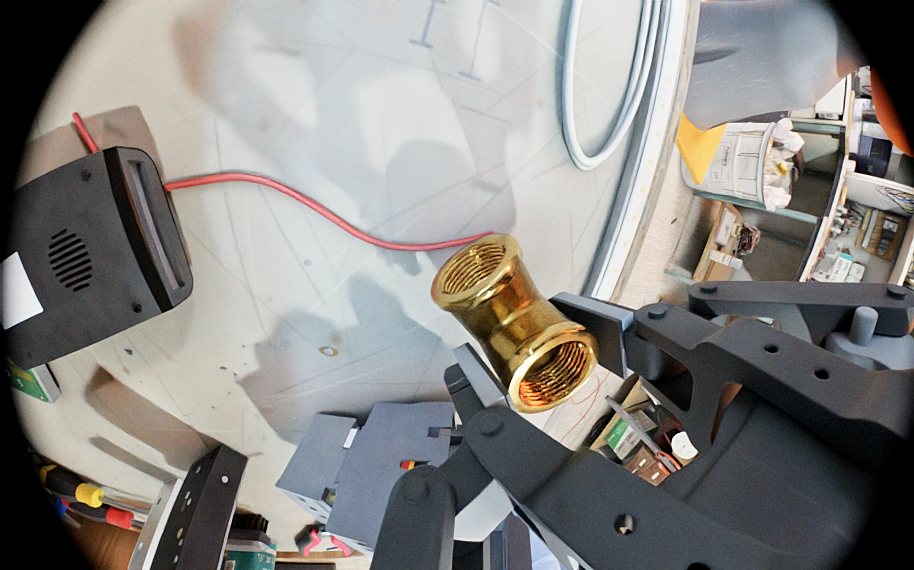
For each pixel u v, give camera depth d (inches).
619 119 4.13
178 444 4.19
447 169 3.80
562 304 3.43
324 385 4.82
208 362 3.76
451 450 4.34
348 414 5.36
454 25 2.80
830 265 27.09
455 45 2.95
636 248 5.92
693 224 53.69
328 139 3.08
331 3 2.19
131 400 3.31
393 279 4.33
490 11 2.80
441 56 2.99
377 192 3.64
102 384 2.87
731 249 52.14
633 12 3.17
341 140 3.14
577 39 3.29
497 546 3.32
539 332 2.57
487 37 3.00
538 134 3.95
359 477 3.78
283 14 2.05
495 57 3.18
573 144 3.92
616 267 5.35
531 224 4.68
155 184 2.11
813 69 4.32
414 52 2.86
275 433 4.98
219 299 3.43
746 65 6.98
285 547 8.18
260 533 5.74
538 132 3.93
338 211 3.57
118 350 2.87
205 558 2.46
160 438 3.94
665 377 2.24
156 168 2.11
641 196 4.71
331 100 2.85
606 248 5.26
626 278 6.27
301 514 6.94
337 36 2.45
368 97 2.99
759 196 31.40
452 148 3.68
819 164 29.69
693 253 58.91
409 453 4.28
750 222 52.42
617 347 2.62
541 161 4.18
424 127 3.42
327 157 3.18
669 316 2.10
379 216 3.81
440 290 3.22
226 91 2.26
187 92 2.02
